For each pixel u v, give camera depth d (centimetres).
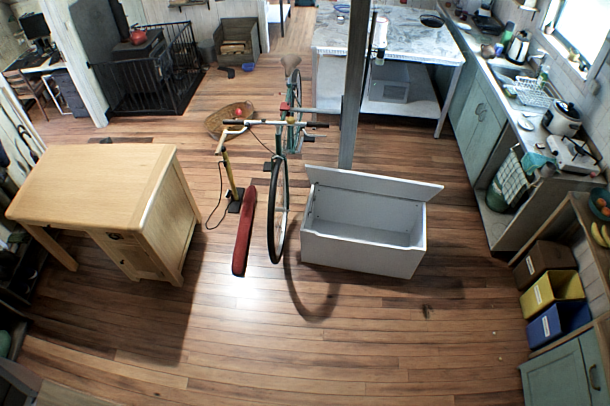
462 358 187.4
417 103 313.2
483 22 273.1
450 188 275.0
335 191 223.8
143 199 169.4
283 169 224.6
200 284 222.5
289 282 223.9
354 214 239.1
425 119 334.1
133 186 175.4
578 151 161.6
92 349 189.1
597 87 162.8
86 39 278.7
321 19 288.5
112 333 197.3
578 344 126.2
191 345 195.5
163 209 193.1
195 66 409.2
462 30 281.6
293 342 198.1
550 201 177.5
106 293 215.5
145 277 214.3
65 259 213.0
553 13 209.7
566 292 185.5
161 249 189.3
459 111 293.7
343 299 215.8
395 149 305.0
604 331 112.2
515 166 183.0
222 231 249.9
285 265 232.1
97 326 199.6
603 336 110.8
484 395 171.4
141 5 370.4
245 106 328.0
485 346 191.0
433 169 289.0
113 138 322.5
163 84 350.3
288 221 255.5
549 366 145.9
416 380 180.9
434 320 204.5
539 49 207.9
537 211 186.1
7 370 125.8
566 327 179.0
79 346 189.5
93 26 285.0
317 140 312.7
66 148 198.4
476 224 251.3
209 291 219.3
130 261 198.3
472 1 298.6
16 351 175.3
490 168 240.3
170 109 336.6
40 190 174.7
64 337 192.3
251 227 252.2
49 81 341.0
